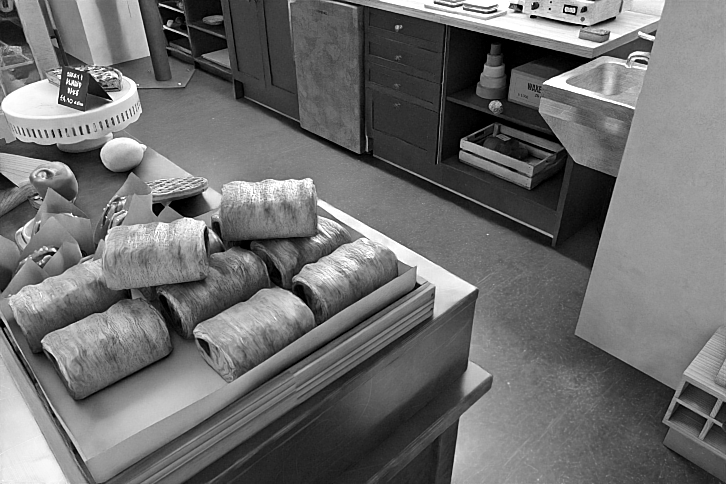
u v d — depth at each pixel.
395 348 0.648
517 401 1.908
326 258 0.641
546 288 2.381
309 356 0.578
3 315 0.629
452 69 2.701
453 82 2.748
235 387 0.531
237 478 0.541
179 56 4.918
